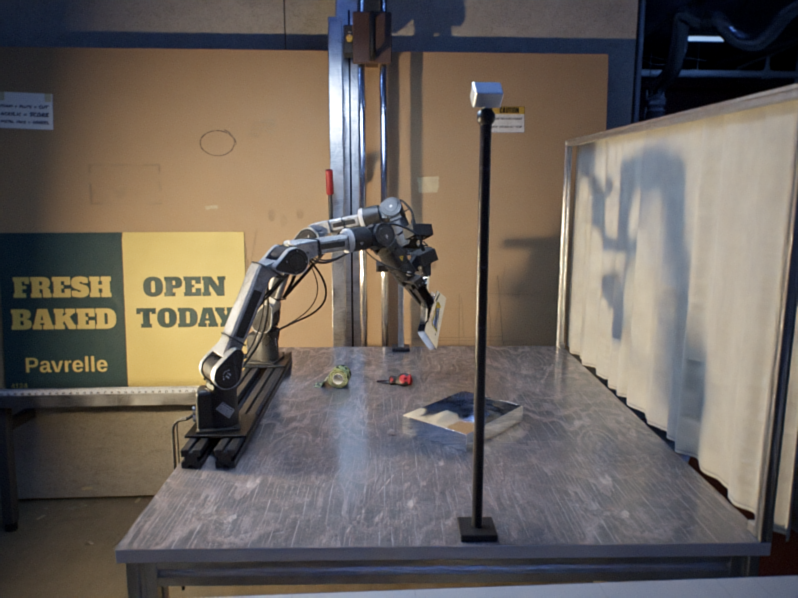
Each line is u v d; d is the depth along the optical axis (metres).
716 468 1.252
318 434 1.474
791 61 12.463
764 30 7.922
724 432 1.224
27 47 2.351
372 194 2.481
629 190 1.695
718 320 1.223
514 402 1.691
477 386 1.009
